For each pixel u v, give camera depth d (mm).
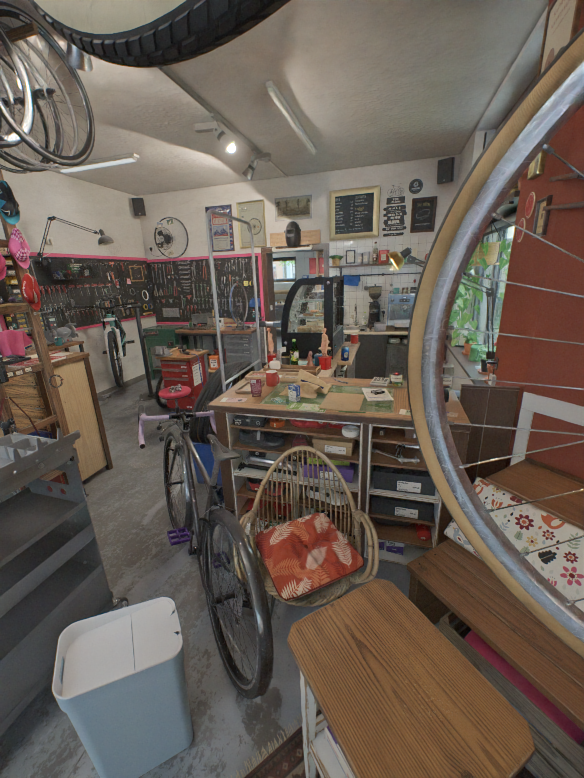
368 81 2505
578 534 1275
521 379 1796
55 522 1361
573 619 362
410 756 712
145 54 207
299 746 1245
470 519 413
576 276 1479
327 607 1037
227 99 2682
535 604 384
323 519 1738
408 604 1036
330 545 1541
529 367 1711
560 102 269
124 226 5374
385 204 4602
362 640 940
